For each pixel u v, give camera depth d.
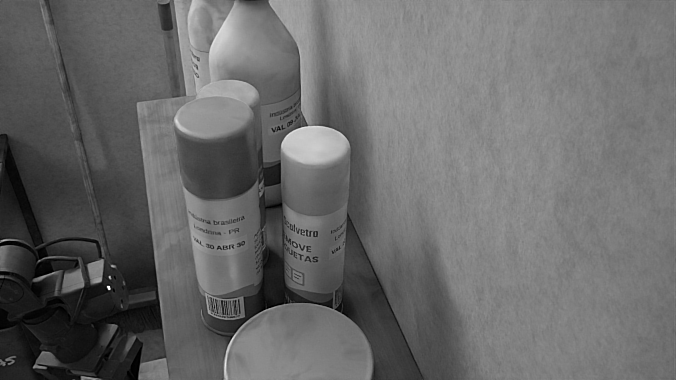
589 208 0.284
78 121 1.928
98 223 2.016
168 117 0.806
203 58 0.698
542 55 0.300
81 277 0.844
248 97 0.512
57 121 1.909
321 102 0.722
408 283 0.535
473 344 0.428
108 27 1.779
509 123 0.338
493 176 0.364
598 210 0.278
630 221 0.260
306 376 0.429
